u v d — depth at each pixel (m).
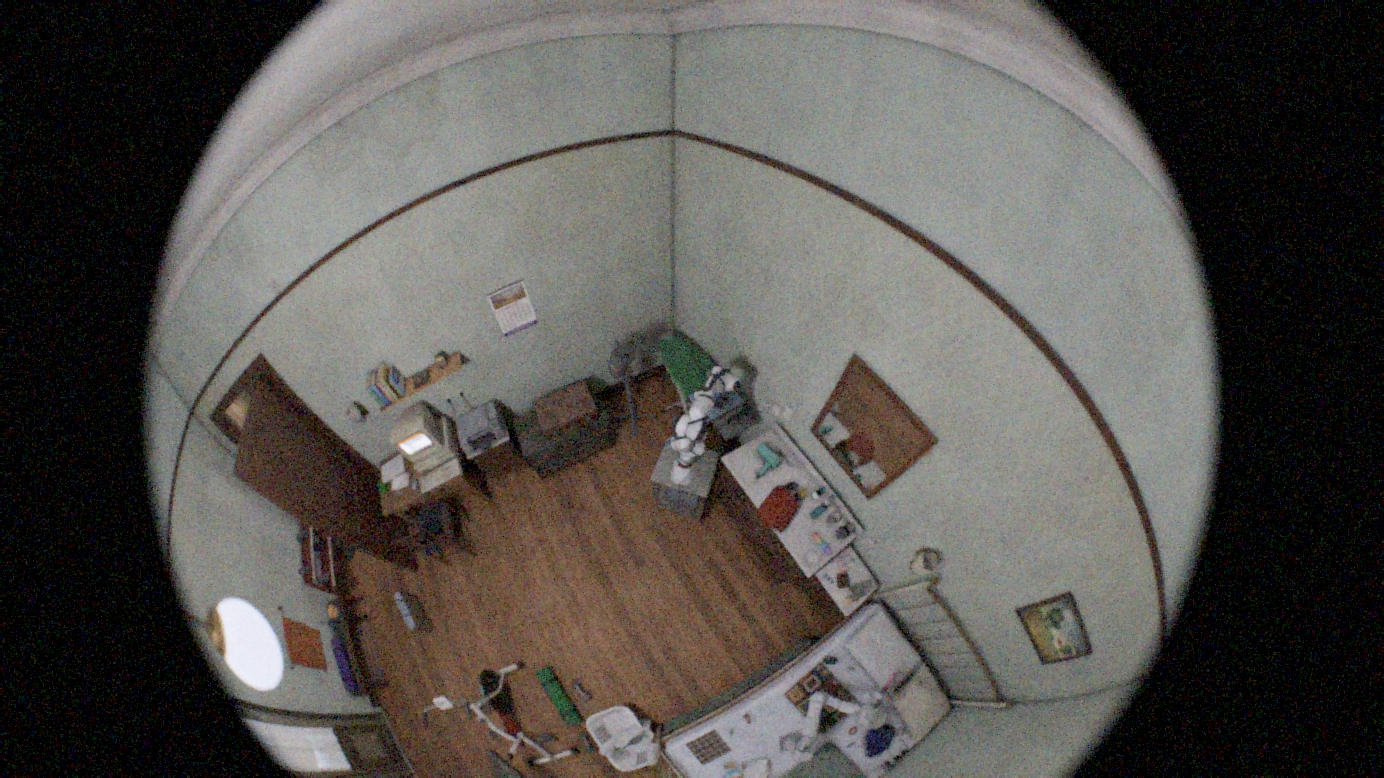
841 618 2.399
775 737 1.410
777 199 1.526
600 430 3.119
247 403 1.337
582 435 3.021
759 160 1.456
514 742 1.381
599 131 1.680
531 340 2.673
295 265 0.965
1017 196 0.534
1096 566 0.460
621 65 1.350
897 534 1.720
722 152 1.659
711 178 1.876
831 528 2.076
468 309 2.122
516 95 1.219
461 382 2.522
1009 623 0.938
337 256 1.186
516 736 1.483
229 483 0.840
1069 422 0.623
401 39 0.367
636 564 2.739
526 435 2.912
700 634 2.383
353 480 2.078
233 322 0.679
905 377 1.337
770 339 2.172
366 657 1.724
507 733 1.394
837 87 0.854
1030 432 0.804
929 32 0.355
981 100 0.425
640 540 2.870
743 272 2.095
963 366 1.032
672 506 2.918
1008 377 0.849
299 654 0.824
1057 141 0.272
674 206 2.419
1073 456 0.618
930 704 1.269
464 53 0.802
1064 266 0.486
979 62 0.315
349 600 2.037
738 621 2.446
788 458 2.398
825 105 0.961
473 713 1.717
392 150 1.013
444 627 2.187
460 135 1.225
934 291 1.027
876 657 1.601
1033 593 0.805
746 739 1.419
